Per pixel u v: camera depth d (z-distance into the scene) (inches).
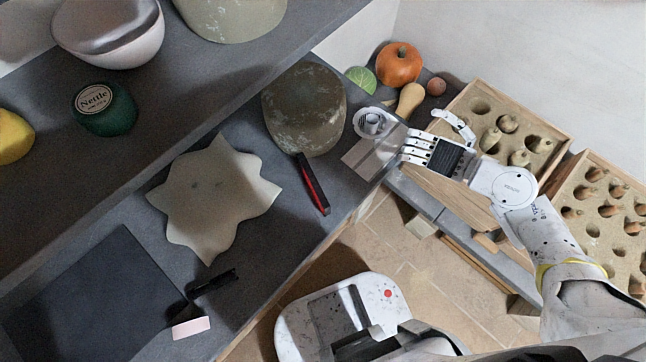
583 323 13.72
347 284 45.32
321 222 28.72
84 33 17.95
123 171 16.06
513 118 41.89
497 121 45.10
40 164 16.20
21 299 26.14
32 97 17.81
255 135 32.24
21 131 15.75
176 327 23.02
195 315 25.69
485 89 45.51
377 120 30.29
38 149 16.53
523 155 39.16
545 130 43.24
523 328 56.70
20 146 15.79
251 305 25.99
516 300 58.18
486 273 57.75
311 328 43.09
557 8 36.43
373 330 33.54
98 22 18.46
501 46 44.41
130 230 28.40
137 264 26.90
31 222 15.02
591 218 38.43
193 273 26.97
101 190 15.65
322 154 31.41
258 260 27.40
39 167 16.13
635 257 36.67
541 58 41.67
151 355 24.58
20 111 17.45
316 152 30.02
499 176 22.43
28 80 18.28
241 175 27.78
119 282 26.34
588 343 5.06
